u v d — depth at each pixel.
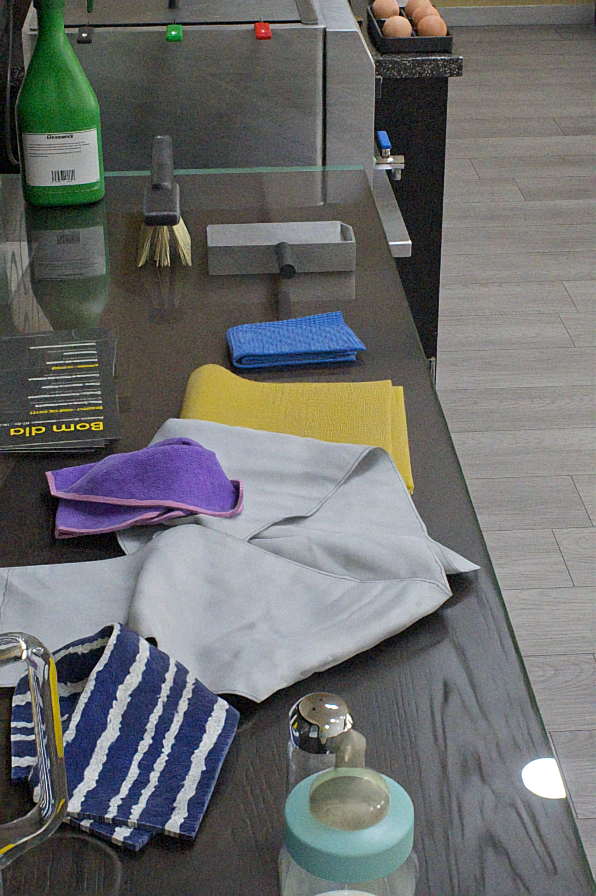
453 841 0.853
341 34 1.928
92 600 1.042
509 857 0.842
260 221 1.680
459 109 5.142
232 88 1.951
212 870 0.834
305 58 1.939
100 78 1.934
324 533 1.084
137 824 0.847
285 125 1.978
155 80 1.940
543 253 4.040
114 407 1.280
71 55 1.645
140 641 0.924
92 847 0.850
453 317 3.692
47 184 1.688
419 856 0.843
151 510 1.099
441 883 0.825
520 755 0.915
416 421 1.278
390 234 1.958
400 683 0.975
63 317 1.463
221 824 0.865
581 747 2.331
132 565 1.072
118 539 1.106
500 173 4.586
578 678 2.477
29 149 1.671
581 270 3.939
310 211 1.705
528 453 3.116
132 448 1.241
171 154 1.638
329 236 1.621
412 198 2.411
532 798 0.882
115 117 1.959
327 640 0.977
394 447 1.212
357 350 1.367
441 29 2.324
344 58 1.942
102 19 1.954
